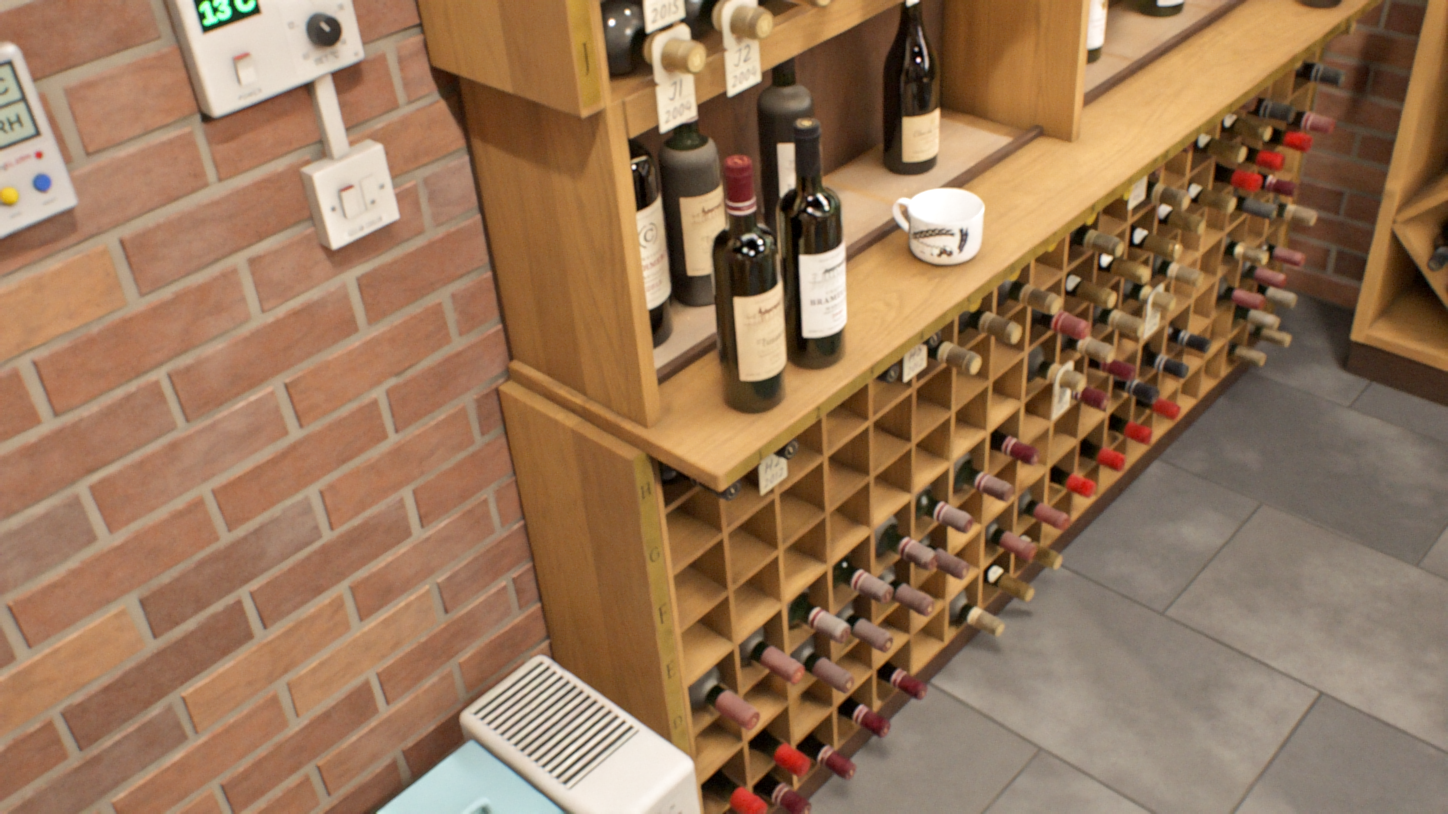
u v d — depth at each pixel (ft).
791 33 4.908
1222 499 9.160
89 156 4.077
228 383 4.696
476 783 5.497
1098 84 7.222
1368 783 7.274
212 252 4.475
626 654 5.959
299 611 5.319
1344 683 7.828
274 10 4.218
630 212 4.650
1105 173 6.519
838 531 6.709
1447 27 8.660
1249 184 8.238
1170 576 8.616
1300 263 9.392
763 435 5.067
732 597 6.007
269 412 4.865
